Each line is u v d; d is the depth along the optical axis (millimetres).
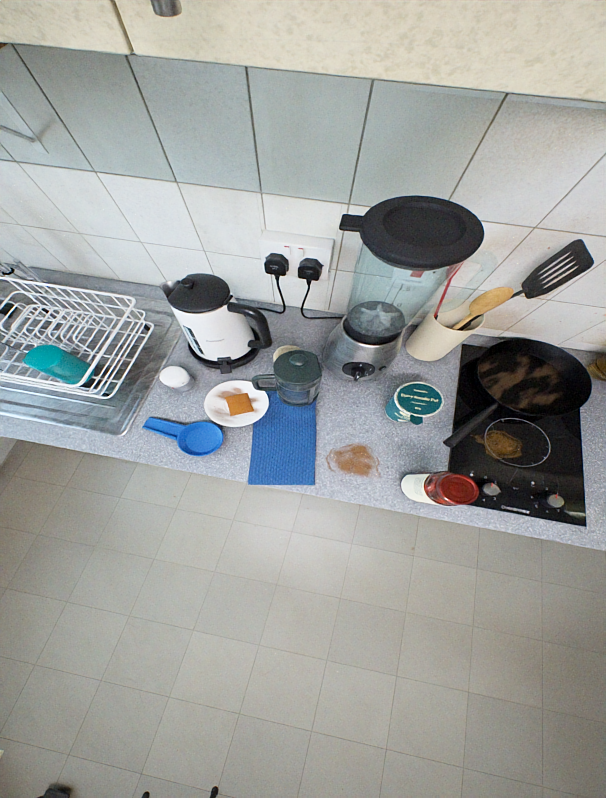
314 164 418
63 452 1521
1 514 1407
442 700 1161
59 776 1075
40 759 1091
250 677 1184
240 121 383
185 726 1128
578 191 390
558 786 1073
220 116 382
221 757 1096
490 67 134
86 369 643
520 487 595
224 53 145
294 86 339
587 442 636
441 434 641
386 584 1309
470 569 1333
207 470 608
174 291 510
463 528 1397
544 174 378
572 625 1256
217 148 421
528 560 1348
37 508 1418
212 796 1037
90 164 483
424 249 318
